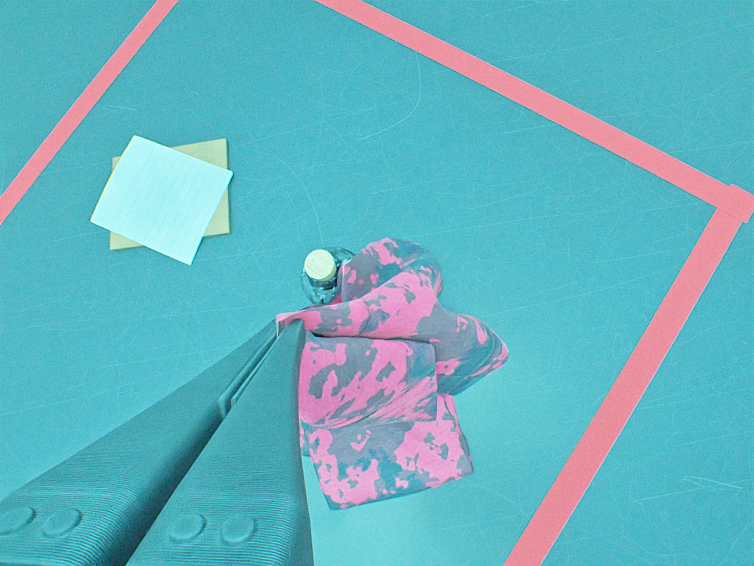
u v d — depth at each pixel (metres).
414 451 0.275
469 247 0.306
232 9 0.372
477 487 0.274
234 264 0.324
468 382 0.270
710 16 0.320
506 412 0.281
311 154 0.335
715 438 0.264
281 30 0.362
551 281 0.295
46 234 0.348
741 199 0.290
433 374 0.219
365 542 0.275
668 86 0.313
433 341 0.210
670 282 0.286
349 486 0.270
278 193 0.331
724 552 0.251
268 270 0.320
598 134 0.311
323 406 0.160
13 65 0.389
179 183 0.339
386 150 0.328
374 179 0.325
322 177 0.330
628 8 0.329
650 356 0.278
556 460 0.272
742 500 0.255
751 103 0.303
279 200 0.330
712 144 0.301
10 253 0.349
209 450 0.070
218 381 0.096
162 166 0.344
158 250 0.330
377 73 0.343
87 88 0.373
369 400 0.185
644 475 0.265
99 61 0.378
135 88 0.367
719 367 0.272
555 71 0.325
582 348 0.284
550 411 0.278
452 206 0.313
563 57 0.327
